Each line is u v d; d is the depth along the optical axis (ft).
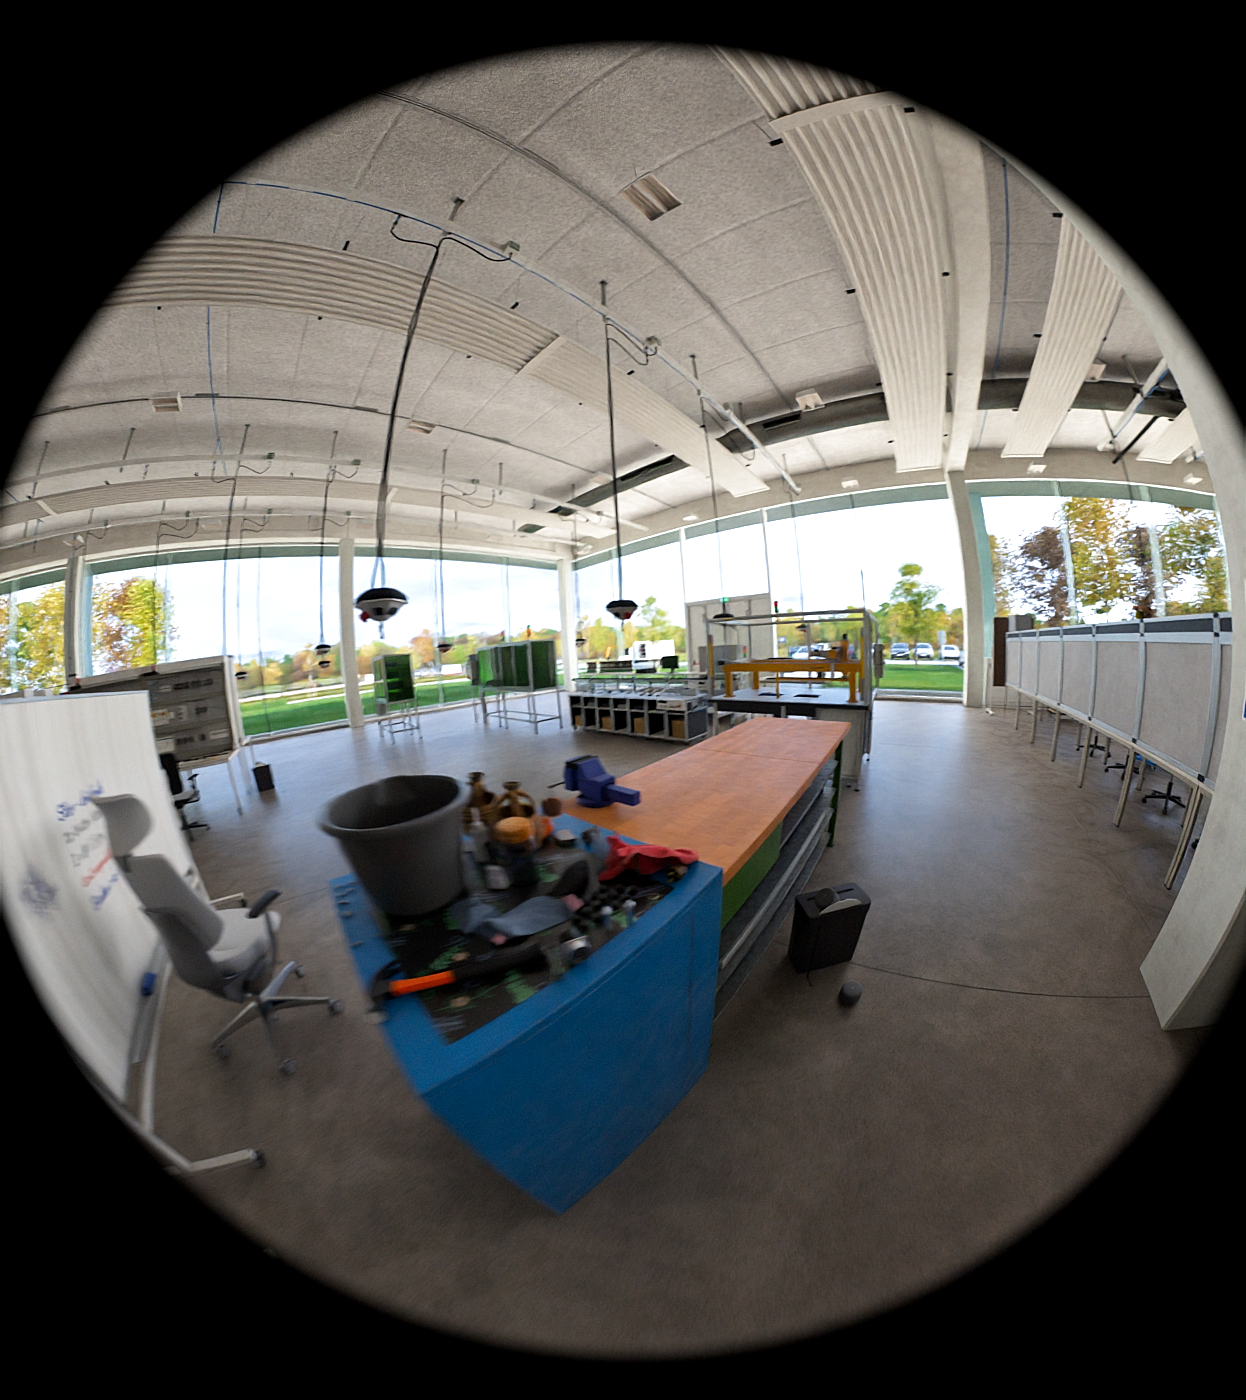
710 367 15.823
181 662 8.641
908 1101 1.900
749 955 4.661
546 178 3.983
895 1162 1.245
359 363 10.847
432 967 1.608
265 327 5.716
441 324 8.688
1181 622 2.299
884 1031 3.001
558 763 17.106
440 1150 1.757
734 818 3.835
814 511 34.249
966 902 4.824
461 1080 0.981
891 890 5.898
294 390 10.451
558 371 13.280
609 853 2.725
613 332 12.923
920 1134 1.433
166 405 4.596
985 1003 2.689
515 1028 1.276
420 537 34.268
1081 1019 1.472
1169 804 3.725
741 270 8.595
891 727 18.910
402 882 1.905
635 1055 1.935
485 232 5.896
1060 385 6.340
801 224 5.561
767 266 8.142
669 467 26.152
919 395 12.036
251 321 4.941
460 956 1.733
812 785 6.498
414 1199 1.060
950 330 8.100
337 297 5.421
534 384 16.563
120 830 1.305
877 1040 2.905
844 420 17.190
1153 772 5.564
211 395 6.844
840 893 4.617
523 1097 1.205
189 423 7.653
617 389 15.259
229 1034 1.844
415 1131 1.906
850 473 26.514
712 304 10.893
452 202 4.115
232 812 9.593
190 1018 1.760
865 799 10.323
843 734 7.095
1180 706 2.482
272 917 3.189
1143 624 3.735
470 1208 1.149
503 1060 1.153
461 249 6.416
